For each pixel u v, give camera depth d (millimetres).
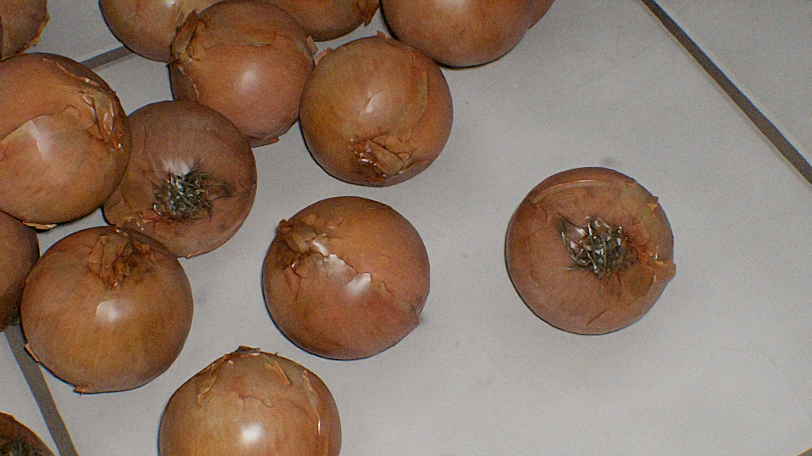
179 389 584
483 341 665
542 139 739
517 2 677
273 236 706
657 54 773
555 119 747
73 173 606
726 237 697
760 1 795
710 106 749
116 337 604
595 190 624
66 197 611
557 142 738
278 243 633
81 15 805
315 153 693
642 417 638
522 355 660
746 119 743
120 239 614
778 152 729
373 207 633
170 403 582
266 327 674
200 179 653
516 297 680
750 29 782
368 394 650
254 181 679
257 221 712
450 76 768
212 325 675
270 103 697
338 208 631
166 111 664
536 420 639
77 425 645
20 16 745
